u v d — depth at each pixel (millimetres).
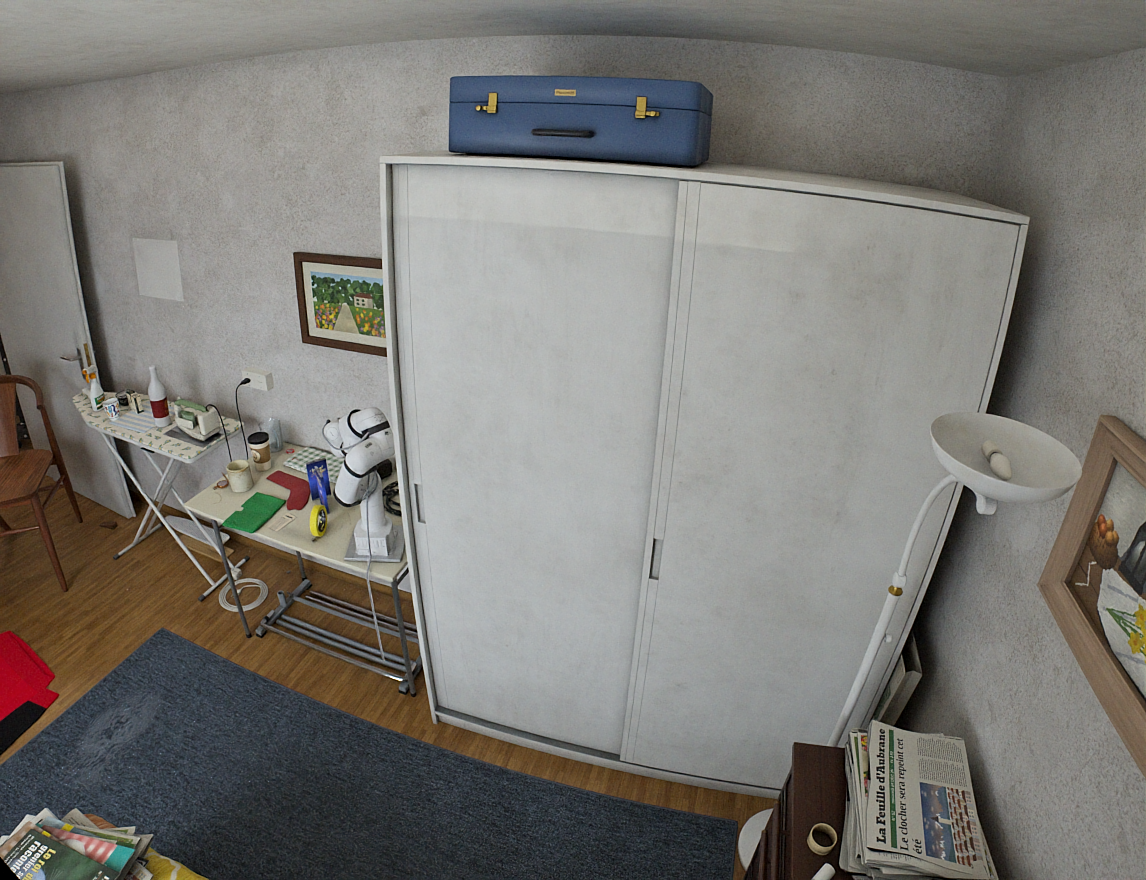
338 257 2223
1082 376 1071
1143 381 863
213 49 1778
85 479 3043
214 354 2599
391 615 2651
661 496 1546
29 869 974
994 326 1218
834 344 1323
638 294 1423
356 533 1941
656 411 1502
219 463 2827
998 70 1443
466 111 1438
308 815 1667
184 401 2352
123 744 1774
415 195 1481
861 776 1108
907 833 973
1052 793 875
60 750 1714
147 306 2641
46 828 1059
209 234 2398
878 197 1201
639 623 1697
